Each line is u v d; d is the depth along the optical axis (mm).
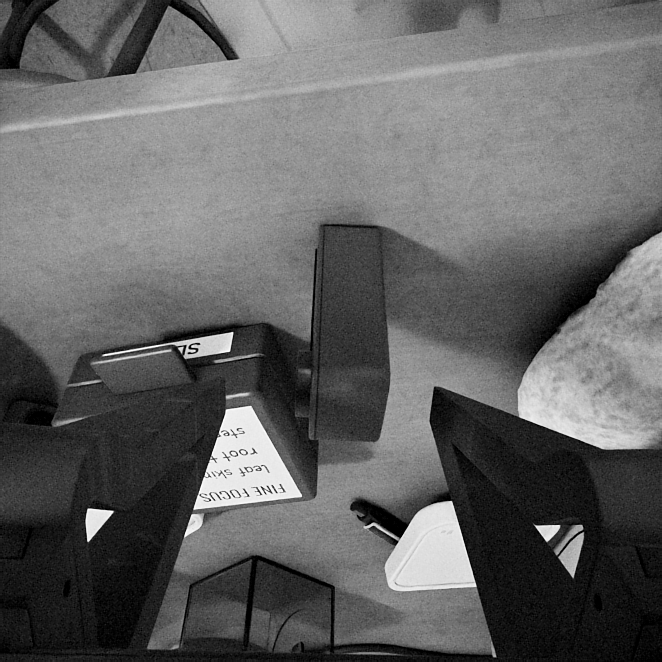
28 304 240
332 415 170
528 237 215
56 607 73
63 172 197
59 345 257
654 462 84
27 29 718
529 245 217
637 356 205
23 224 212
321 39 328
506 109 180
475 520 123
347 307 178
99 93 192
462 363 265
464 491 129
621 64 171
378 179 198
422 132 186
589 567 81
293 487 268
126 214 208
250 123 184
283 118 183
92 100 188
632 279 208
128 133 187
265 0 314
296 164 194
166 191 202
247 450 247
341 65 181
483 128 185
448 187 200
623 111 181
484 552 118
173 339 252
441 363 265
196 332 251
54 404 287
